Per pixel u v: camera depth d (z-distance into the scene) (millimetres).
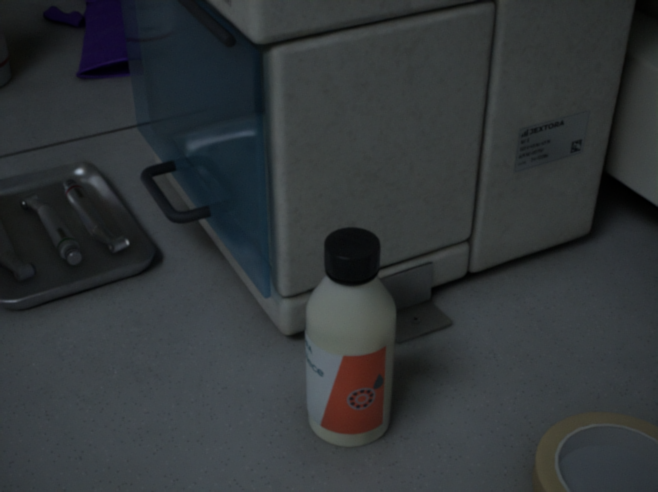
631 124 761
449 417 654
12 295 760
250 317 742
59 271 786
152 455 625
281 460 622
